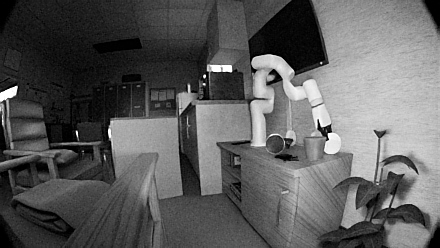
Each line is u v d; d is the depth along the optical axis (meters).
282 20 1.032
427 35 0.167
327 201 0.643
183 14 2.550
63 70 3.350
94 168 0.998
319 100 0.749
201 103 1.626
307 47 0.860
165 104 4.815
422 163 0.283
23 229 0.132
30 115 0.742
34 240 0.131
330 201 0.650
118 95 4.006
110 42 2.943
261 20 1.422
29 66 1.764
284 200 0.645
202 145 1.635
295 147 1.057
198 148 1.625
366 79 0.572
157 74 4.739
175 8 2.328
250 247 0.810
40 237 0.155
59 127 3.035
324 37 0.780
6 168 0.207
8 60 0.975
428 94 0.248
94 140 1.930
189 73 4.986
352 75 0.651
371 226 0.278
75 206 0.257
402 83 0.378
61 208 0.216
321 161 0.639
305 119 1.048
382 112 0.505
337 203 0.669
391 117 0.458
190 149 2.328
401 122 0.405
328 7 0.676
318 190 0.620
